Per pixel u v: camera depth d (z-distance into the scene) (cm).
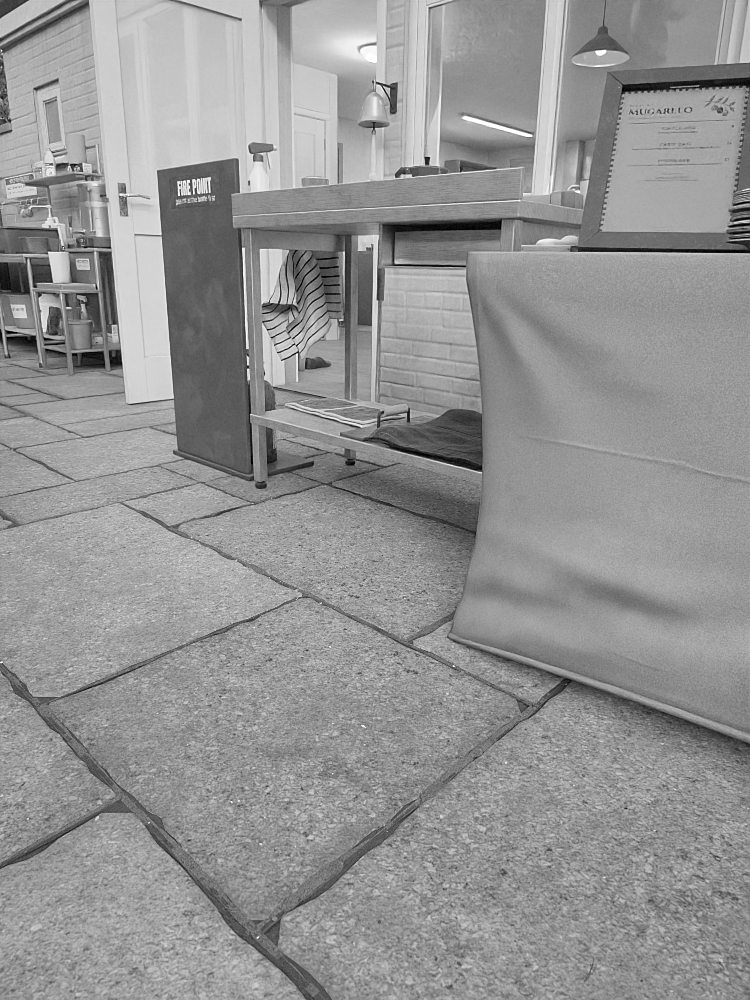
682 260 96.5
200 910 79.1
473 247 160.7
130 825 91.0
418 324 329.5
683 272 96.8
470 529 198.4
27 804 94.0
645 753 106.8
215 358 236.0
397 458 181.8
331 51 556.8
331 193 174.1
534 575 124.1
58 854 86.1
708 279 94.8
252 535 190.0
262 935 76.7
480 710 116.7
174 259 239.8
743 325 93.4
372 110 297.8
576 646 117.1
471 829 91.7
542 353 116.3
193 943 75.1
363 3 452.8
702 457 101.5
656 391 104.0
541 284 112.4
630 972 72.9
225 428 241.4
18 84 560.5
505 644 127.3
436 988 71.0
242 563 173.3
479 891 82.4
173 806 94.4
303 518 203.7
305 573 167.3
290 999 69.5
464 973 72.6
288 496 222.8
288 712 115.1
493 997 70.2
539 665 122.0
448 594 158.3
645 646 109.1
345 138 817.6
